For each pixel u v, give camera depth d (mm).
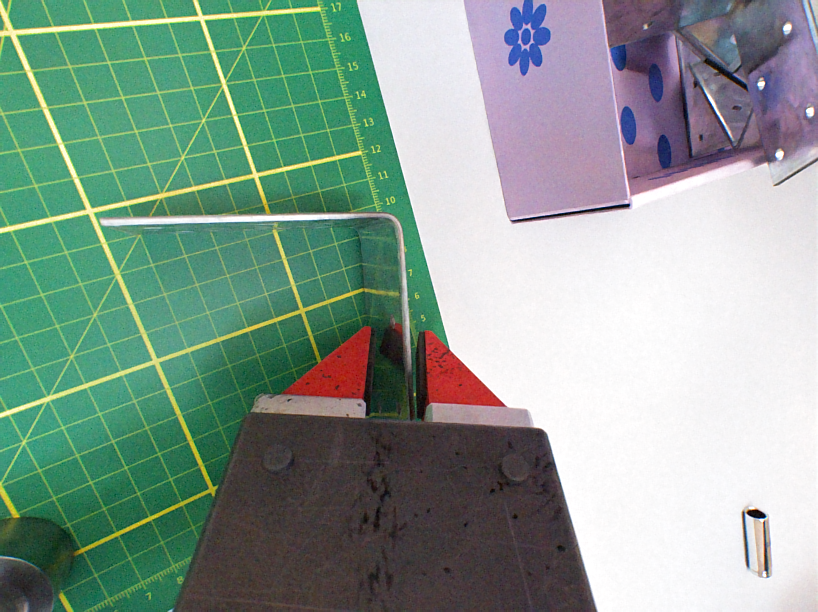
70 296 131
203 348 148
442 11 176
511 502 87
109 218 102
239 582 72
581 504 240
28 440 130
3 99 120
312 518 81
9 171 122
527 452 96
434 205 183
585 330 228
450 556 78
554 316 218
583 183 156
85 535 139
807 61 141
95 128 130
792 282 311
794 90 149
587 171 152
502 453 95
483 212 194
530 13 152
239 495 83
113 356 137
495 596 74
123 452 141
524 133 173
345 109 161
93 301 134
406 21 170
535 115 165
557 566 78
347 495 85
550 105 157
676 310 258
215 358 150
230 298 150
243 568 73
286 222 122
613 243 231
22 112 122
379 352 161
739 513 311
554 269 215
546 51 151
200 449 151
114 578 143
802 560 360
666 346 258
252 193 150
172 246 141
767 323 302
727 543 308
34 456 131
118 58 130
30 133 124
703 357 274
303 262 160
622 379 244
